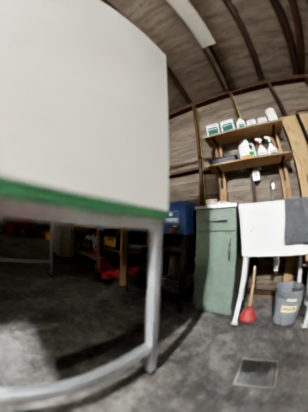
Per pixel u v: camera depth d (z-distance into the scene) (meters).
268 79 1.233
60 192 0.263
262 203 0.775
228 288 0.855
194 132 2.011
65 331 0.586
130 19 1.021
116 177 0.371
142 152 0.457
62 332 0.568
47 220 0.244
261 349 0.399
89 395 0.197
